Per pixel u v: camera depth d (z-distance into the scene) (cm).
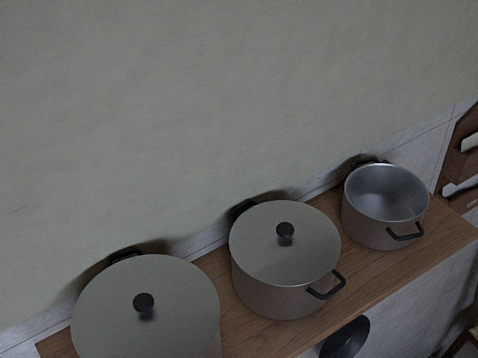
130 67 74.9
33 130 72.3
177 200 96.3
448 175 146.7
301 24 88.2
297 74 94.6
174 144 88.0
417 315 213.9
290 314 96.9
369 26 97.8
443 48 115.2
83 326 82.5
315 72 96.9
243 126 94.6
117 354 78.8
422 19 105.3
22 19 63.1
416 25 105.4
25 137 72.2
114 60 72.9
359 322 168.4
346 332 168.9
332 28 92.8
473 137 142.6
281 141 103.0
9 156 72.5
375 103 113.0
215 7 77.0
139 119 81.1
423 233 102.0
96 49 70.5
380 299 102.5
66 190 81.2
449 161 144.3
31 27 64.2
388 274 105.1
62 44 67.5
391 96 114.8
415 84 117.3
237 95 89.5
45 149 75.0
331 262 93.5
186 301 84.5
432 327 236.1
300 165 111.0
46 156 75.7
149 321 81.9
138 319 82.2
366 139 119.1
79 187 82.2
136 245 97.2
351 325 168.7
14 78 66.6
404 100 118.5
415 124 126.8
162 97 81.1
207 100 86.4
